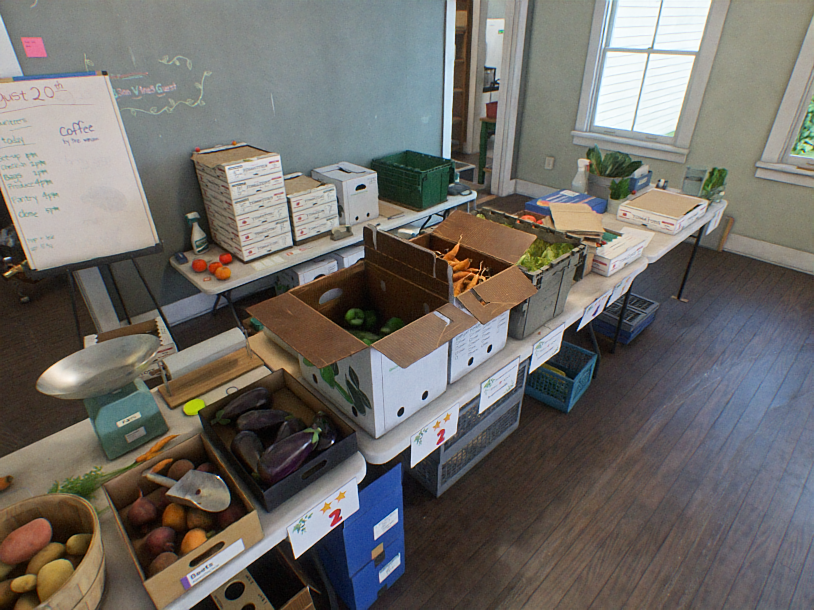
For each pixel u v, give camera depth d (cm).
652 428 238.6
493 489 209.6
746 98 364.7
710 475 213.6
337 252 341.6
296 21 306.6
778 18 333.9
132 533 113.8
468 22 625.2
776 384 264.8
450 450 196.4
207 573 104.3
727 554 182.2
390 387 133.6
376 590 167.1
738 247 405.4
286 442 120.4
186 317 330.1
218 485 115.3
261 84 306.7
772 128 358.3
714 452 224.8
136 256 255.9
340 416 147.1
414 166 398.5
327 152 360.7
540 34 464.4
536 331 184.6
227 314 336.5
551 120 489.6
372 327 165.9
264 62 302.6
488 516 198.4
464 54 644.0
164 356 275.9
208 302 337.4
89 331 320.6
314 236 322.6
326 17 319.5
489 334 164.0
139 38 252.2
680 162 414.0
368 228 153.6
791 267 381.5
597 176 299.0
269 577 176.7
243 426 133.9
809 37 324.4
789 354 287.6
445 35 395.0
